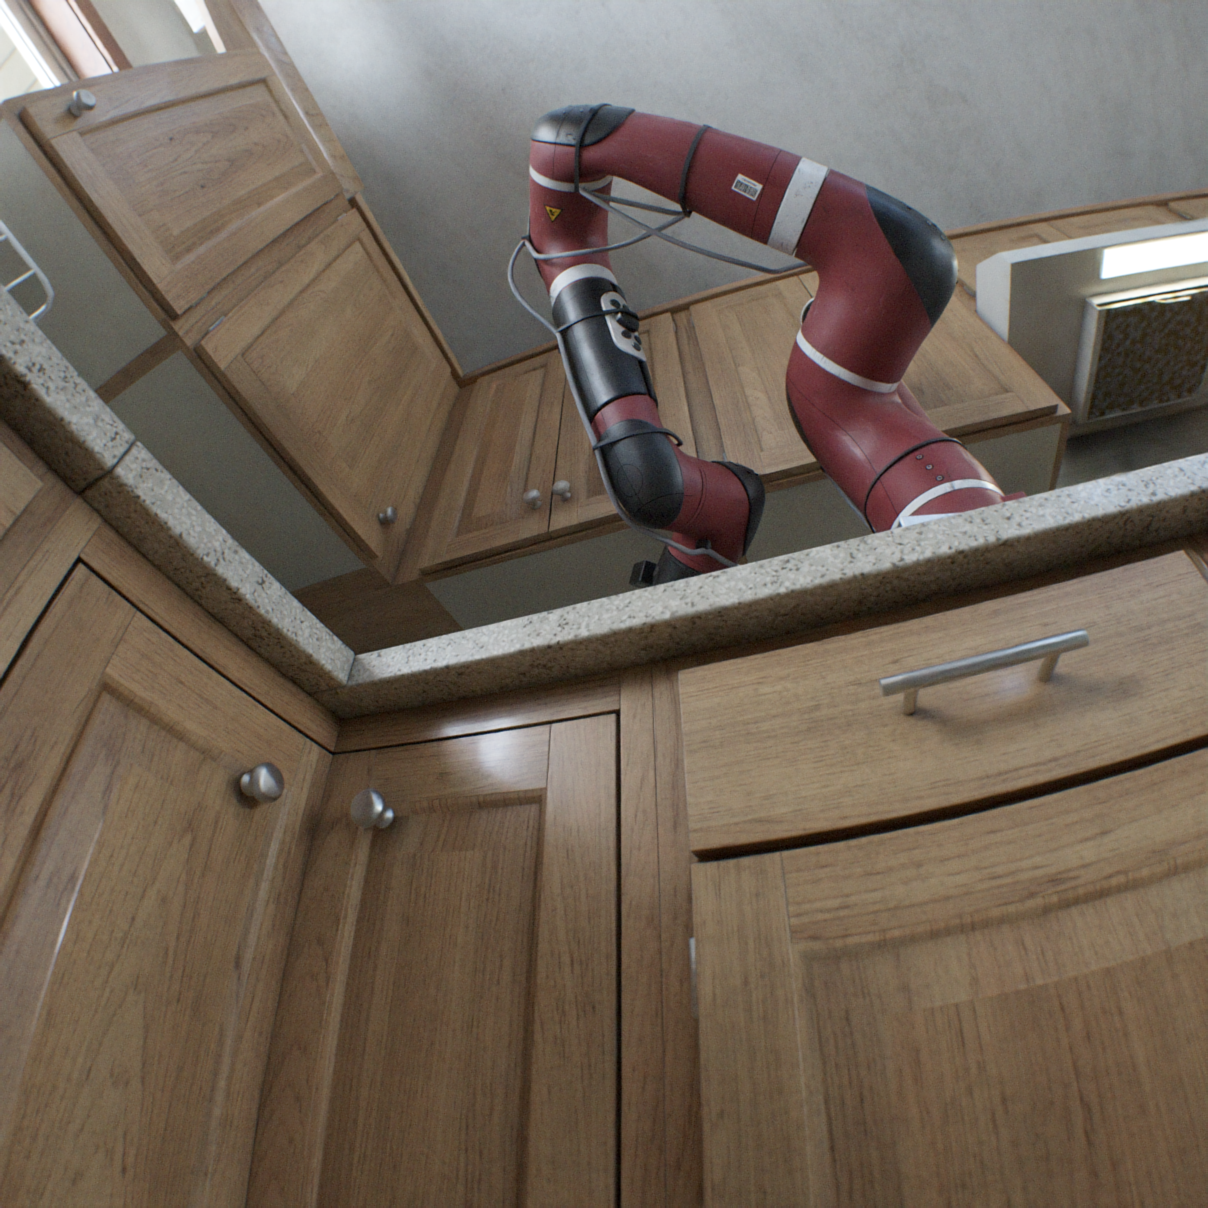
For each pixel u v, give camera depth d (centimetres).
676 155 54.4
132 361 77.1
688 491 59.8
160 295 70.1
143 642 38.3
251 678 47.9
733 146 53.2
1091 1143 17.9
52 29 76.8
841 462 65.7
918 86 122.8
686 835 38.9
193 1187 26.9
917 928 28.3
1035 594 37.5
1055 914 26.0
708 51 121.9
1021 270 91.1
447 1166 28.8
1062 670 33.5
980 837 29.8
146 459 36.5
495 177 148.2
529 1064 32.1
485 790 46.9
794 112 132.3
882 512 59.2
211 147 80.3
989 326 103.5
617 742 45.9
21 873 25.7
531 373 153.1
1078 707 31.7
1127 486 36.2
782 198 53.4
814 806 35.0
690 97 131.3
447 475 133.3
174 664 40.6
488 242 162.9
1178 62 101.2
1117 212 112.1
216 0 82.7
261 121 93.6
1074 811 28.3
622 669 49.7
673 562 70.5
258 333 89.2
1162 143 119.5
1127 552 38.2
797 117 133.3
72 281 65.9
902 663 38.7
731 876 34.2
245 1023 36.3
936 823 31.4
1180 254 81.9
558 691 50.6
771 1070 26.2
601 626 46.8
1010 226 123.8
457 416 156.0
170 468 93.7
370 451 116.3
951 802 31.8
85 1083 23.9
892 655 39.3
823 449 68.1
